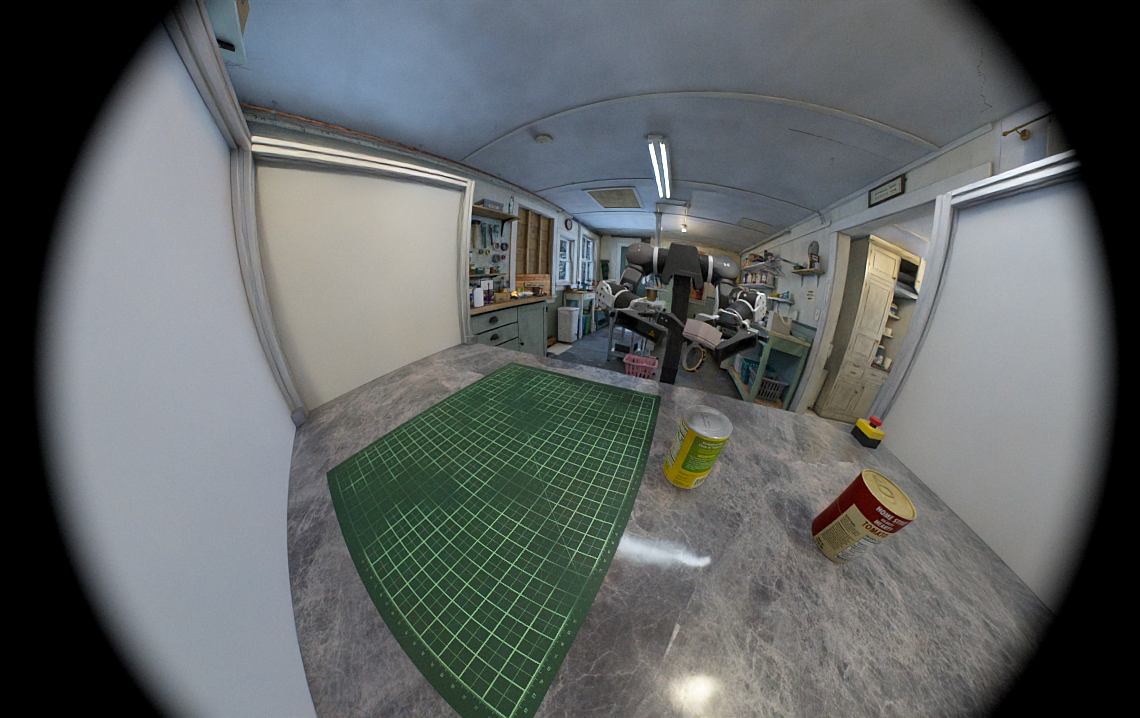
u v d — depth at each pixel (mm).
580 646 71
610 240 4658
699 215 2213
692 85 314
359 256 340
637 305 382
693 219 2452
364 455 224
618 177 1622
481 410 411
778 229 1550
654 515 211
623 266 4798
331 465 175
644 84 385
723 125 502
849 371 1096
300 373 240
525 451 318
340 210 226
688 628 72
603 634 81
